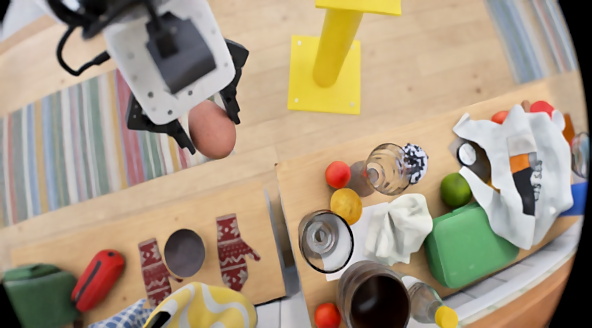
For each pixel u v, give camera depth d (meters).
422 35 1.676
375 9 0.857
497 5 1.727
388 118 1.582
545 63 1.661
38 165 1.509
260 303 1.027
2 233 1.438
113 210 1.479
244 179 1.515
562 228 0.612
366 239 0.604
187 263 0.979
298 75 1.606
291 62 1.620
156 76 0.237
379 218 0.600
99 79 1.602
